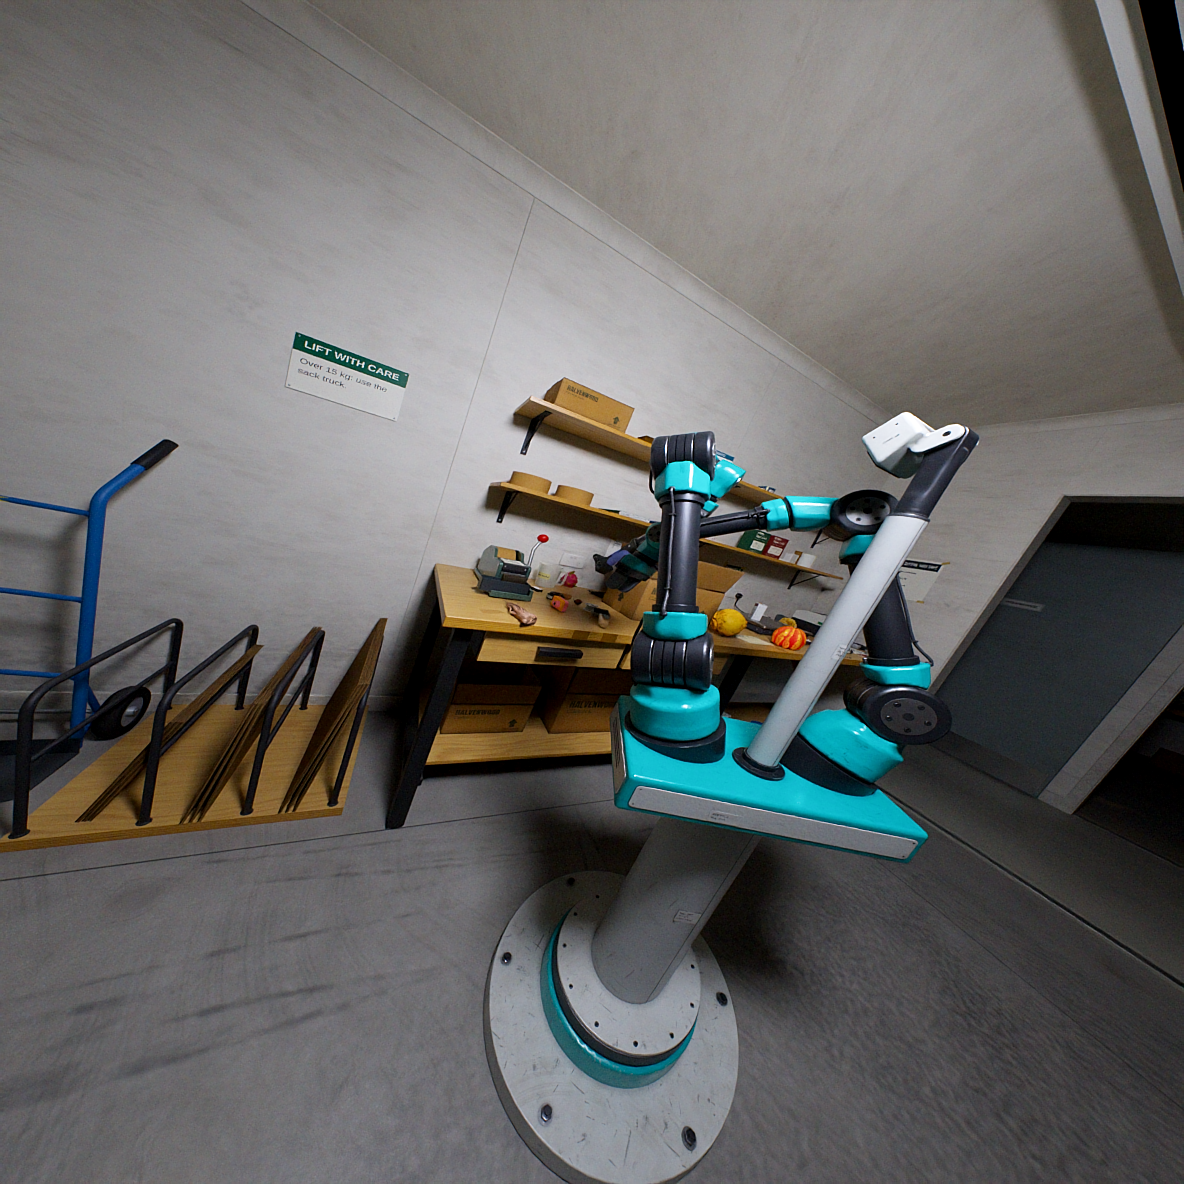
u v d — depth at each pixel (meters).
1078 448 1.720
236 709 1.398
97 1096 0.558
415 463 1.364
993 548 1.882
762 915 1.123
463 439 1.394
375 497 1.356
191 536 1.202
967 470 2.053
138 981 0.683
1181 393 1.428
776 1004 0.898
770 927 1.091
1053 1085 0.871
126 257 0.950
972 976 1.093
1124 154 0.797
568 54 0.859
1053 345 1.349
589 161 1.095
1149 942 1.404
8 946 0.686
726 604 2.264
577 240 1.298
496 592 1.161
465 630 0.956
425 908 0.918
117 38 0.835
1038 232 0.990
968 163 0.879
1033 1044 0.949
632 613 1.343
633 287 1.420
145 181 0.919
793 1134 0.693
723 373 1.692
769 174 1.010
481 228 1.190
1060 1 0.628
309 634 1.345
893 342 1.535
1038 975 1.150
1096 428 1.688
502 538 1.590
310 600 1.401
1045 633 2.571
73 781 0.984
